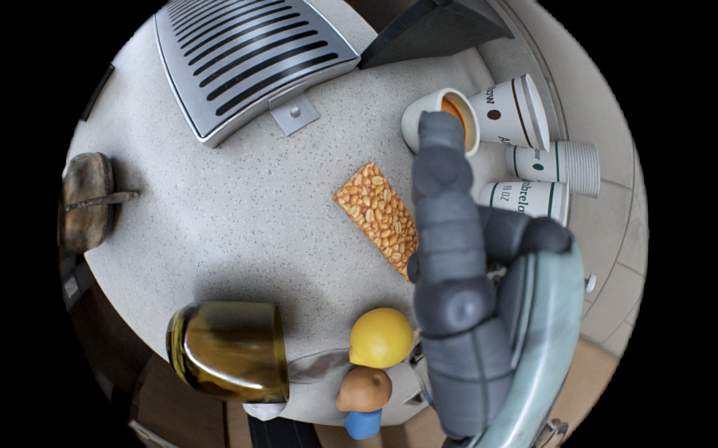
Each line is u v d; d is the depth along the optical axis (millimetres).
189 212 101
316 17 73
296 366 171
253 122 106
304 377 179
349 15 97
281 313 150
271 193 125
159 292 96
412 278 99
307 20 72
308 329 165
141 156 68
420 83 149
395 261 167
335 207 148
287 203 132
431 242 50
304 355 171
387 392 164
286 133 116
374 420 199
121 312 68
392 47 90
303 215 139
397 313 162
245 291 133
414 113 120
